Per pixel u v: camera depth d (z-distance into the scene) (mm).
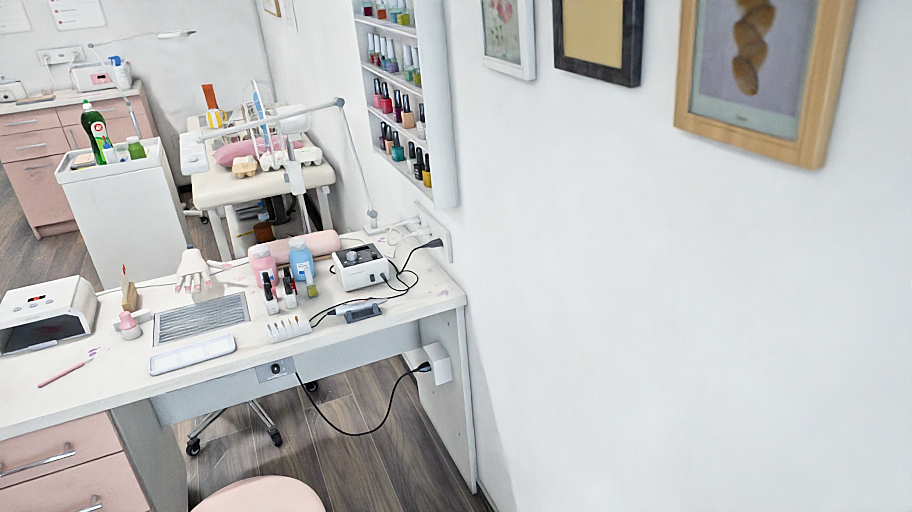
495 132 1165
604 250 911
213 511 1335
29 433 1284
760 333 662
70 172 2480
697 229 714
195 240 3899
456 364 1737
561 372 1158
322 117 2961
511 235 1215
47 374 1395
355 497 1966
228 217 3542
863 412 568
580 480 1200
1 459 1283
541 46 933
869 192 510
